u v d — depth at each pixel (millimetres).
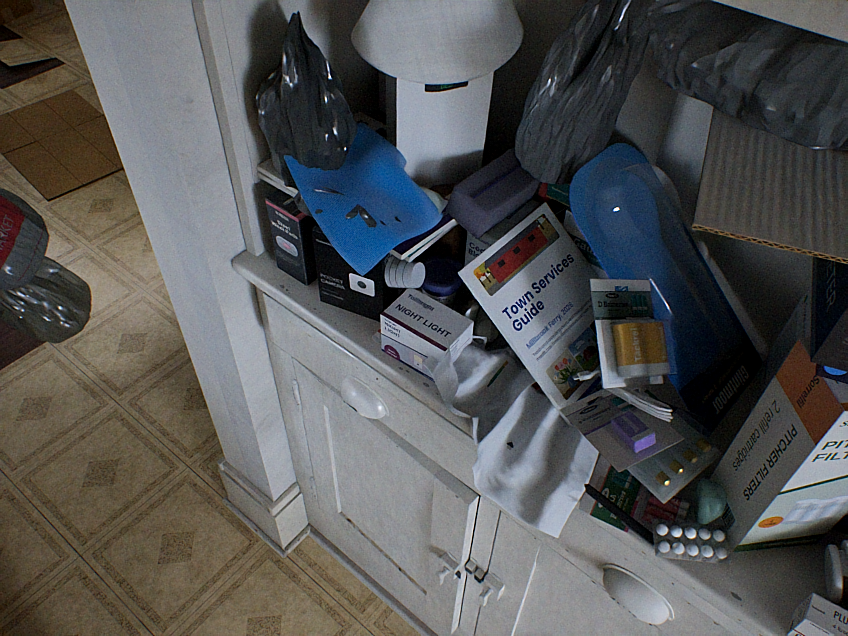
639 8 750
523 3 907
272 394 1352
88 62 918
